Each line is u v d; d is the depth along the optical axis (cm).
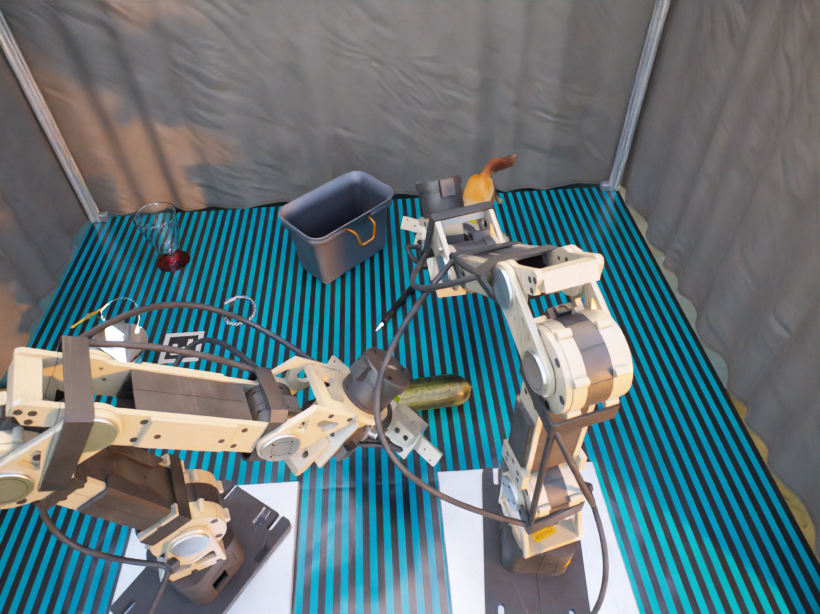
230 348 68.6
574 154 133.2
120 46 110.8
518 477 65.1
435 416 95.5
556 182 137.4
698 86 101.1
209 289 118.3
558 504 66.1
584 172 136.9
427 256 76.1
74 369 50.0
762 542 79.7
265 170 131.7
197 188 133.8
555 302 112.4
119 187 132.5
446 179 76.5
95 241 130.4
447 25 111.6
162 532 62.2
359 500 86.0
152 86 116.5
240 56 113.4
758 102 85.5
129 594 75.7
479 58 115.2
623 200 133.9
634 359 102.2
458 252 66.9
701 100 100.7
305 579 78.5
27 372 47.9
